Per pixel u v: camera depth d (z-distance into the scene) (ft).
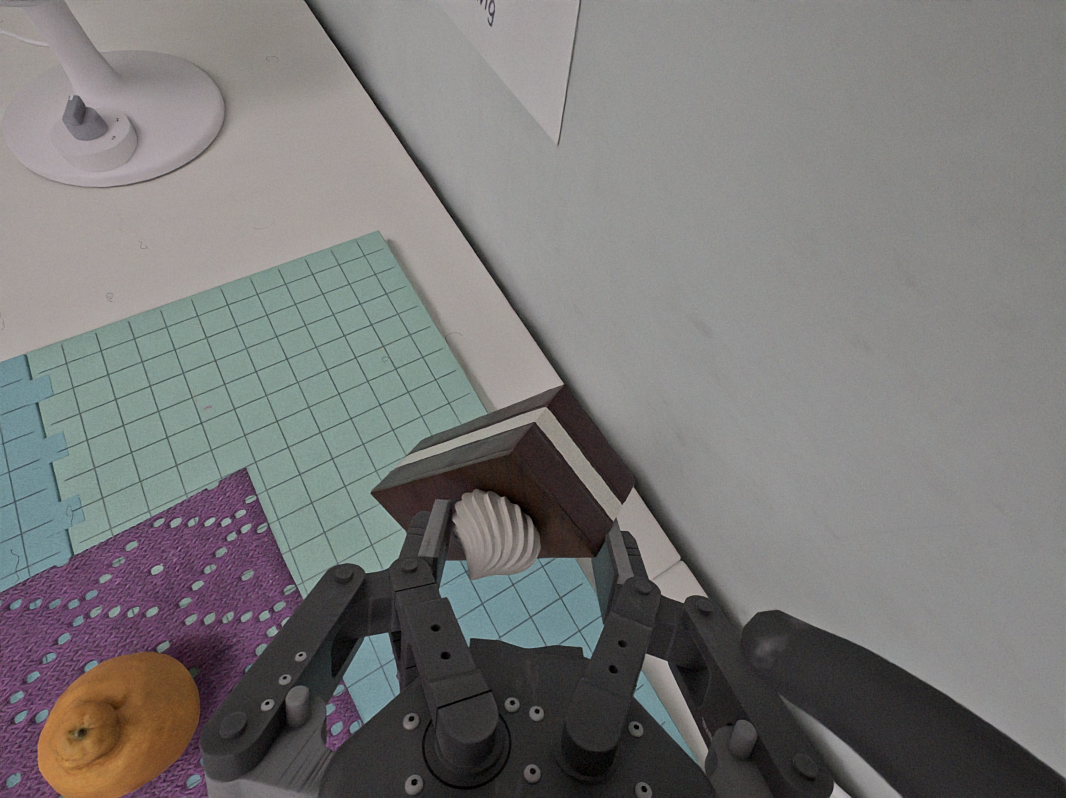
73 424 1.270
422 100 1.714
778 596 1.138
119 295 1.512
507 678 0.411
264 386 1.363
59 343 1.361
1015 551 0.628
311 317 1.470
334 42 2.373
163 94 1.765
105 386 1.321
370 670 1.100
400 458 1.311
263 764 0.349
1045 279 0.488
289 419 1.330
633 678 0.403
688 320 0.988
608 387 1.430
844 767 1.213
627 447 1.495
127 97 1.707
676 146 0.821
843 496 0.837
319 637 0.422
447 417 1.375
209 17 2.125
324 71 2.045
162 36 2.044
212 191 1.719
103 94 1.675
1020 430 0.564
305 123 1.904
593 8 0.847
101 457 1.242
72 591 1.103
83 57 1.590
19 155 1.646
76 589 1.106
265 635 1.102
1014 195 0.481
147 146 1.690
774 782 0.369
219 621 1.105
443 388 1.411
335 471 1.282
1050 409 0.531
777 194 0.699
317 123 1.911
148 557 1.147
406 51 1.648
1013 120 0.458
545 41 0.987
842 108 0.579
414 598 0.476
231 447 1.283
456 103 1.486
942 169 0.521
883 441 0.724
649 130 0.857
